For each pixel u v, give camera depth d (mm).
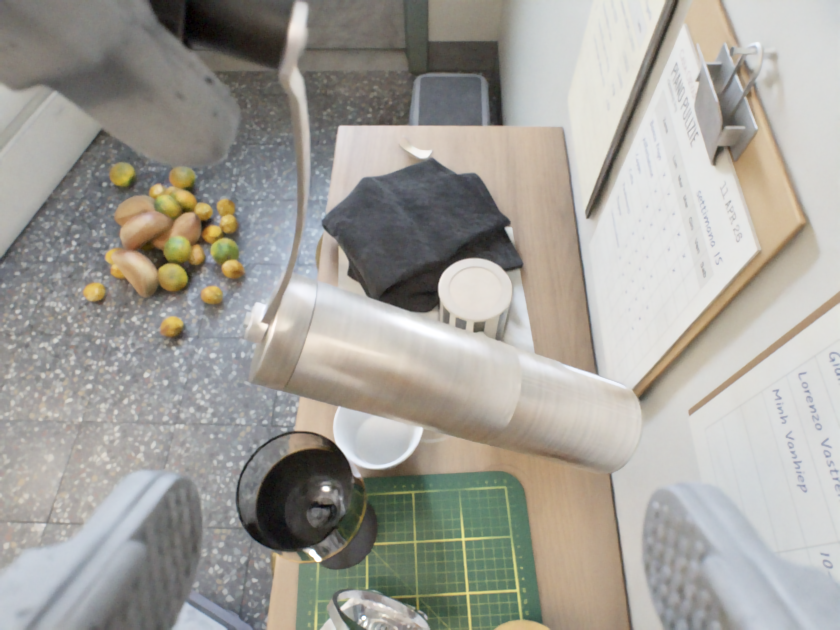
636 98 521
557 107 909
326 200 1750
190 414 1414
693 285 387
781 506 283
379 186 743
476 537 561
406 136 845
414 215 729
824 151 273
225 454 1361
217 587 1217
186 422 1403
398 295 677
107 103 97
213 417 1408
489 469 597
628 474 545
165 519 97
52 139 1739
